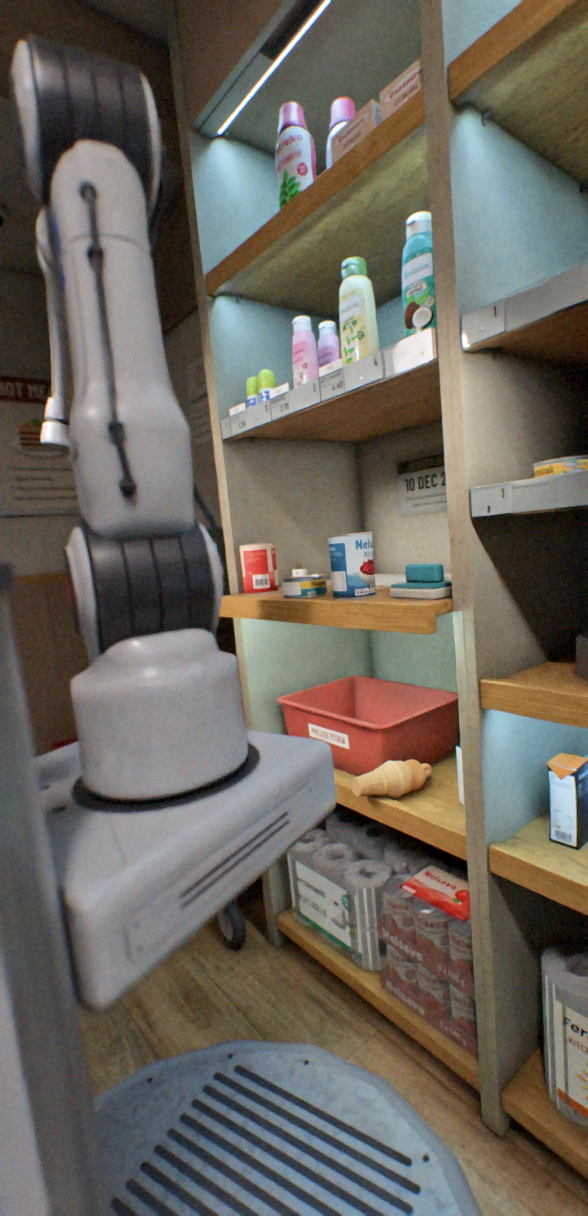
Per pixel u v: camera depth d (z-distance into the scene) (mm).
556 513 941
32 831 305
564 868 800
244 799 462
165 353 2246
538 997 984
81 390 434
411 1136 702
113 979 347
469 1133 947
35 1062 302
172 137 1439
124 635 459
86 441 427
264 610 1111
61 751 609
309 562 1414
